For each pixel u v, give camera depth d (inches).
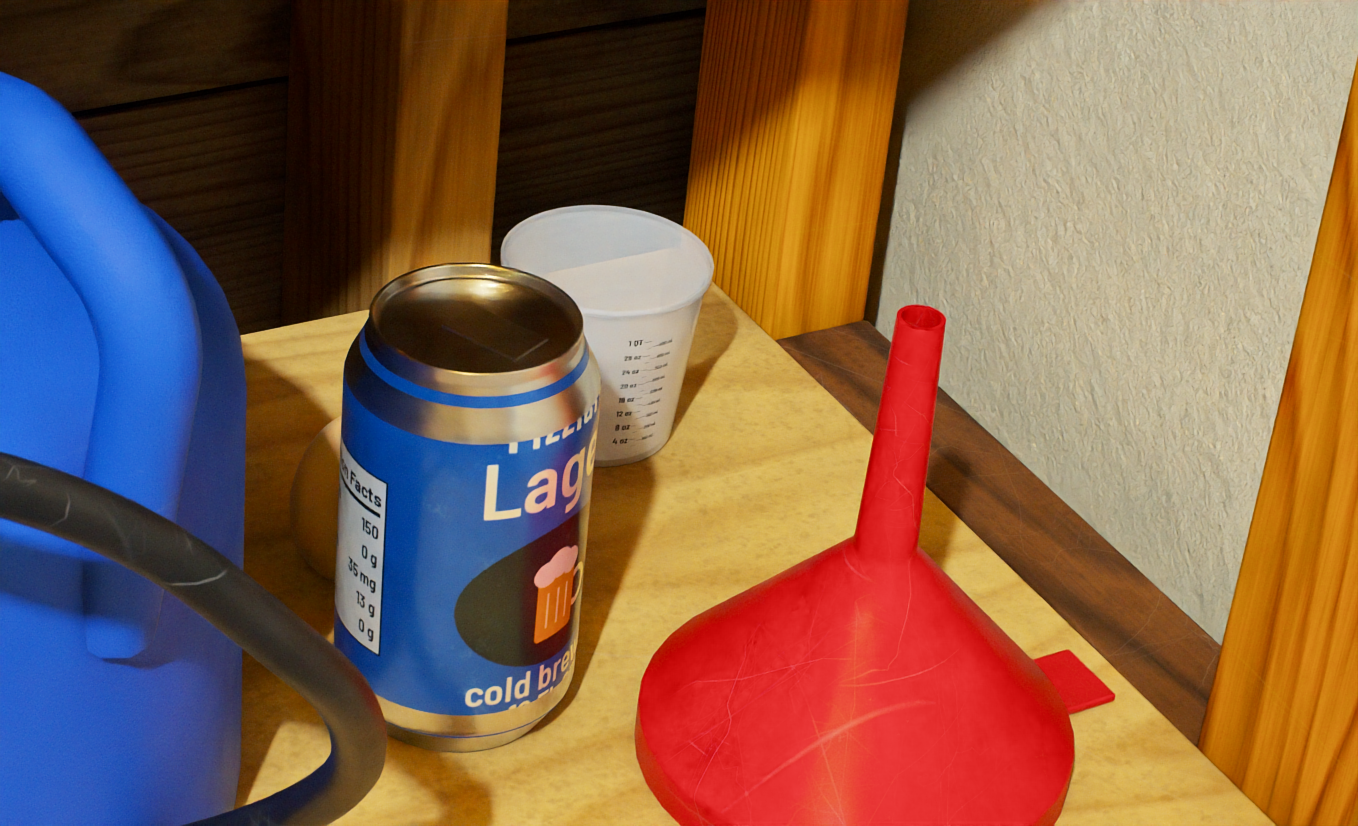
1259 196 34.76
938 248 40.93
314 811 26.54
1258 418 35.60
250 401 37.43
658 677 32.43
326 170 40.74
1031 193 38.76
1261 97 34.37
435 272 31.16
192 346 24.83
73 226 24.50
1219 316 35.87
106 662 26.94
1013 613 35.17
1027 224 38.98
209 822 28.01
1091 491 38.92
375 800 31.34
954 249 40.59
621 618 34.40
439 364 29.79
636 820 31.47
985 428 40.80
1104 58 36.83
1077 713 33.68
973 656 31.38
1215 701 32.93
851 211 39.47
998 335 40.08
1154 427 37.45
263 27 40.75
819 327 40.27
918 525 31.00
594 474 36.79
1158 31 35.78
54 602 26.12
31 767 26.90
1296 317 34.61
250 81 41.10
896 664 30.89
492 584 30.62
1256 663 32.15
